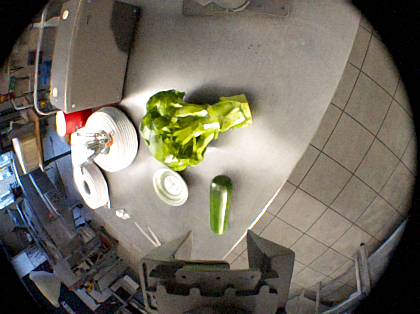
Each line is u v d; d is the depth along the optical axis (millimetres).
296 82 270
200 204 445
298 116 288
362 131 873
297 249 1348
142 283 111
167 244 144
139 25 357
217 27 292
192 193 445
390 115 728
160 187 469
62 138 1927
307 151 1101
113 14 288
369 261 823
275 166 335
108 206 639
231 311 82
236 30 281
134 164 506
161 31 341
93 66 322
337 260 1189
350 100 860
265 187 357
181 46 336
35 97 265
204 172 410
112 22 299
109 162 470
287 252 113
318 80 250
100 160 489
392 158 788
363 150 901
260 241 144
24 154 1368
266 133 324
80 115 482
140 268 112
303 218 1248
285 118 299
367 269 780
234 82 319
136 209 575
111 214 675
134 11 328
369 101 790
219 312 81
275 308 84
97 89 362
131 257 2743
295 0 211
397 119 702
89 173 560
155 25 342
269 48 269
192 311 87
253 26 265
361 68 749
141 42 371
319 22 209
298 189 1206
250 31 271
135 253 2602
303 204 1219
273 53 269
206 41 312
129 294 3812
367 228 995
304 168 1144
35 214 2534
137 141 472
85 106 352
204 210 446
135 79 412
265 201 367
